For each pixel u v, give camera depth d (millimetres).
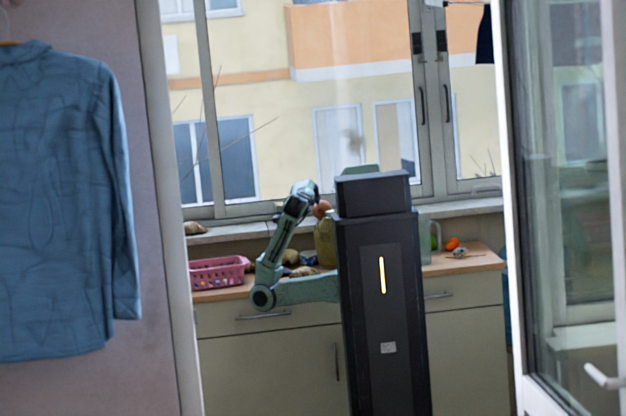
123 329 3413
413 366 4229
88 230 3165
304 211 4485
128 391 3442
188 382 3496
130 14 3281
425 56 5165
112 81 3128
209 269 4794
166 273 3441
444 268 4825
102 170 3154
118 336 3415
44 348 3217
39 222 3181
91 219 3167
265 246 5153
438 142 5228
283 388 4845
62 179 3168
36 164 3134
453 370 4902
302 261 5037
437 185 5257
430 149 5242
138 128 3330
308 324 4814
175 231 3425
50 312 3209
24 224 3166
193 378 3496
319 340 4829
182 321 3467
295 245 5165
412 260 4170
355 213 4139
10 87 3106
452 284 4846
